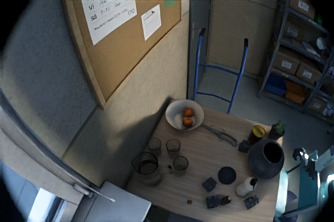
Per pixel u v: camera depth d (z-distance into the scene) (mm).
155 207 1325
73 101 351
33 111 238
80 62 334
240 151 853
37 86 236
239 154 845
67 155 363
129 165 774
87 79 375
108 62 423
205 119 1003
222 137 906
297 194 1211
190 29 1104
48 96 271
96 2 289
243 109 1992
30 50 192
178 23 826
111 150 583
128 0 392
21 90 198
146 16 519
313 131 1688
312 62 1470
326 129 1673
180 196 725
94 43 344
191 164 829
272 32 1638
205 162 831
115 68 463
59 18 227
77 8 248
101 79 417
